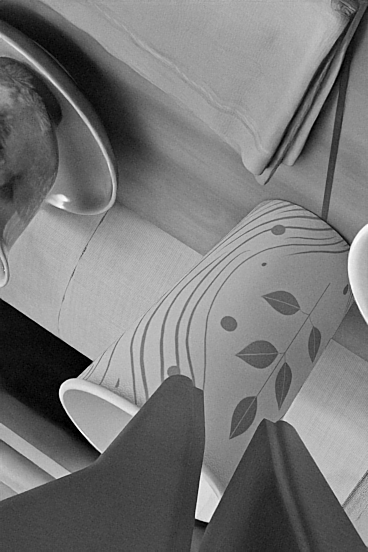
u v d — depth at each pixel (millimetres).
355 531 88
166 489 78
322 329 481
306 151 449
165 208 560
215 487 452
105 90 505
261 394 463
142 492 76
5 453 702
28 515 66
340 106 412
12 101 495
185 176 523
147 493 76
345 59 390
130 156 539
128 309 607
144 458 81
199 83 426
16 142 494
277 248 473
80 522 68
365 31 373
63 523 67
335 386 569
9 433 744
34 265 626
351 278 333
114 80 493
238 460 461
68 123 532
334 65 381
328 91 397
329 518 87
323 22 351
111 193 534
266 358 462
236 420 456
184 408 95
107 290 608
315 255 476
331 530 85
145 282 594
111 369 456
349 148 430
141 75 455
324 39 357
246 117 426
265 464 97
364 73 390
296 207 482
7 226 504
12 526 63
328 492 93
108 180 537
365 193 447
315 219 480
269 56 389
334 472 593
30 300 652
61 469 736
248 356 459
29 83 511
